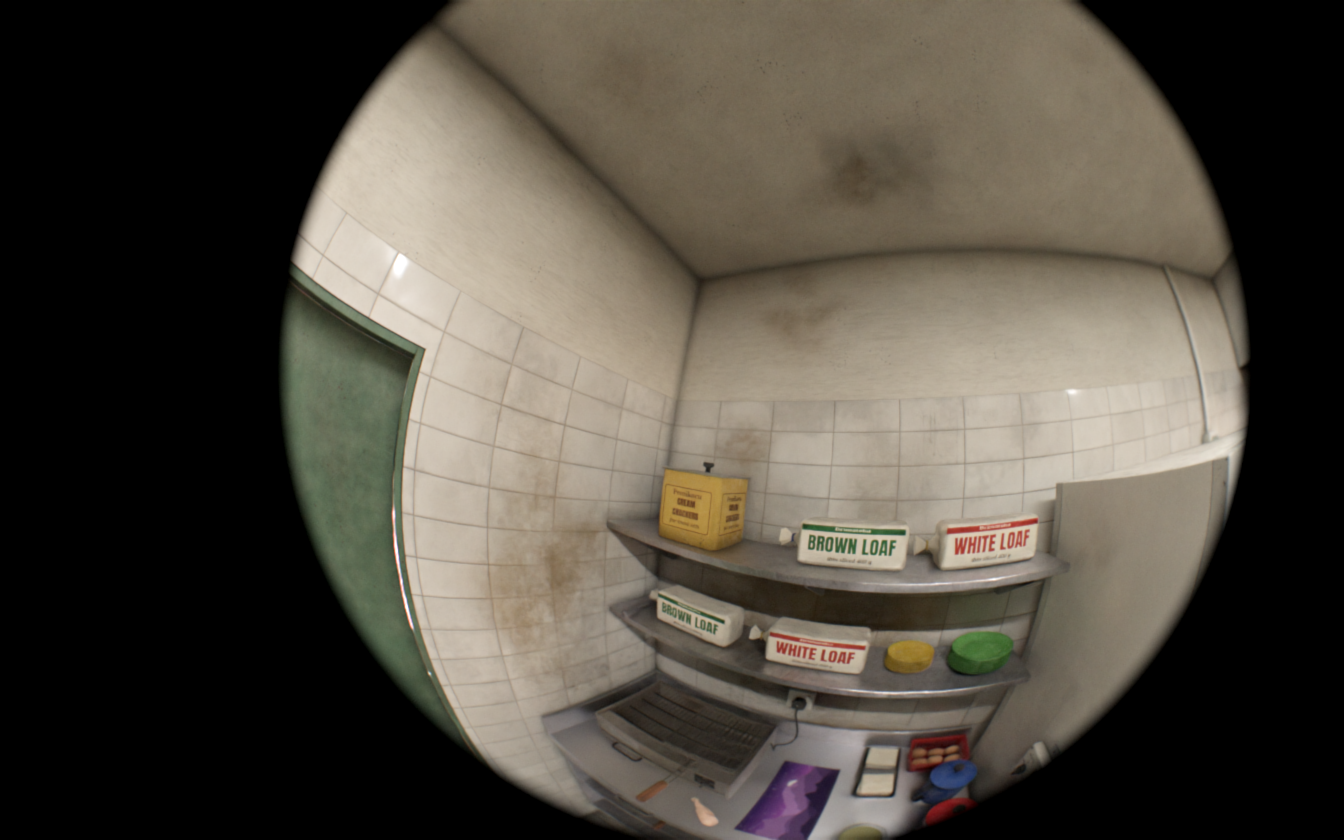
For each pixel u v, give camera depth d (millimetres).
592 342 804
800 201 866
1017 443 663
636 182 803
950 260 928
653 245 1046
